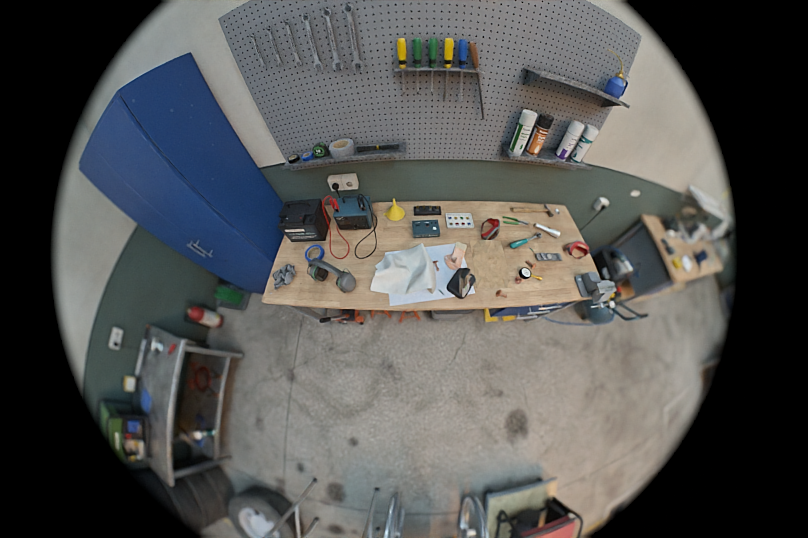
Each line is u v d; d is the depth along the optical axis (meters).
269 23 0.361
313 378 1.442
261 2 0.286
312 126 0.753
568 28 0.302
